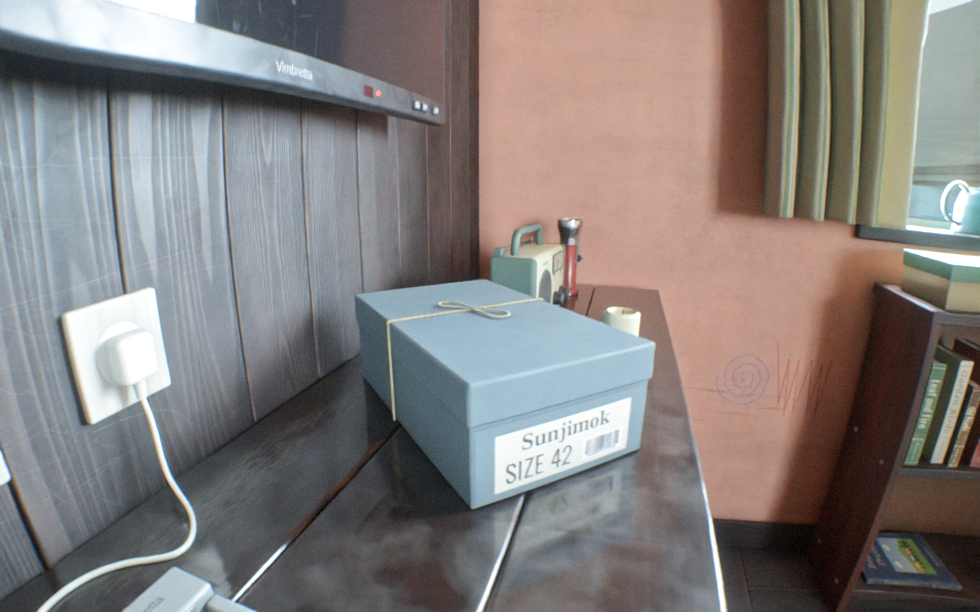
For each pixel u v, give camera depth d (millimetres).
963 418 785
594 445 406
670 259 1126
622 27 1017
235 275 451
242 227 454
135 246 333
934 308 747
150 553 284
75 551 272
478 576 293
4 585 233
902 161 777
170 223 366
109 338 303
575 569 297
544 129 1128
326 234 598
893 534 1062
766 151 913
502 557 313
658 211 1106
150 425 330
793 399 1122
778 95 828
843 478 1057
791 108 808
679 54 1000
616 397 405
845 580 934
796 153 846
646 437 462
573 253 1014
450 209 1022
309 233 563
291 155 515
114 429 320
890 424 870
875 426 935
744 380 1144
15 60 222
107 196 302
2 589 232
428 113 650
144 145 328
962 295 724
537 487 388
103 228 302
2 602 226
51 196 257
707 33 969
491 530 337
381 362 521
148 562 274
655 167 1082
